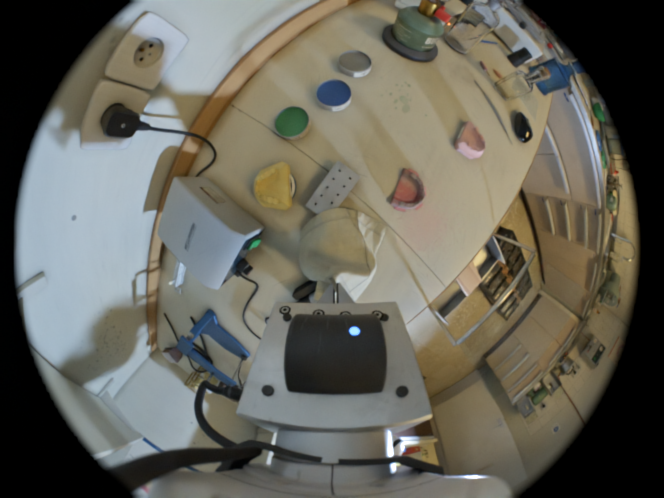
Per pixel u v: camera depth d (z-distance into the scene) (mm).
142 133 127
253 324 392
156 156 185
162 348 548
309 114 245
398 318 103
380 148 257
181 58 85
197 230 222
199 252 234
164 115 143
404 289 333
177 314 425
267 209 302
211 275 247
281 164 243
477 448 580
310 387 62
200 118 207
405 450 607
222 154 273
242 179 287
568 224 405
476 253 297
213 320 387
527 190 731
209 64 132
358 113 239
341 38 180
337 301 159
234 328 405
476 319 1286
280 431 51
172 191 205
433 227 290
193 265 243
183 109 168
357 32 170
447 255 304
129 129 78
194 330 311
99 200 106
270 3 77
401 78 206
